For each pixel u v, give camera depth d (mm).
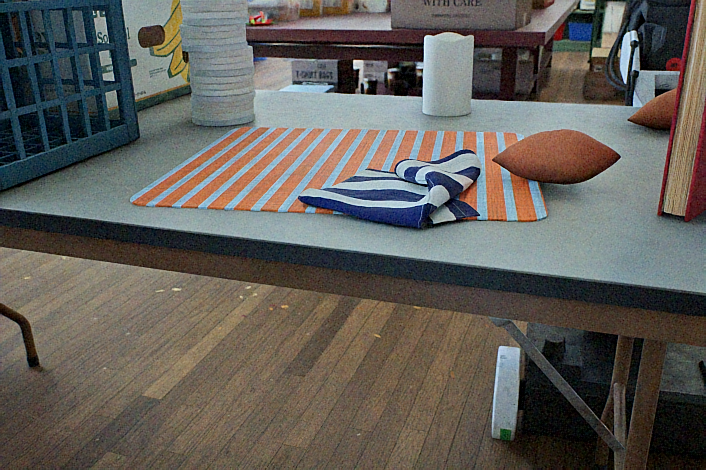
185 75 1341
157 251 710
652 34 1327
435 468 1410
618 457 978
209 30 1017
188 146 953
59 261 2455
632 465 806
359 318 2021
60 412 1610
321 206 683
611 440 996
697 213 656
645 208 682
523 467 1409
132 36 1157
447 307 621
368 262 588
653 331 566
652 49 1309
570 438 1411
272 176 800
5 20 981
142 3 1175
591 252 579
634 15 1429
